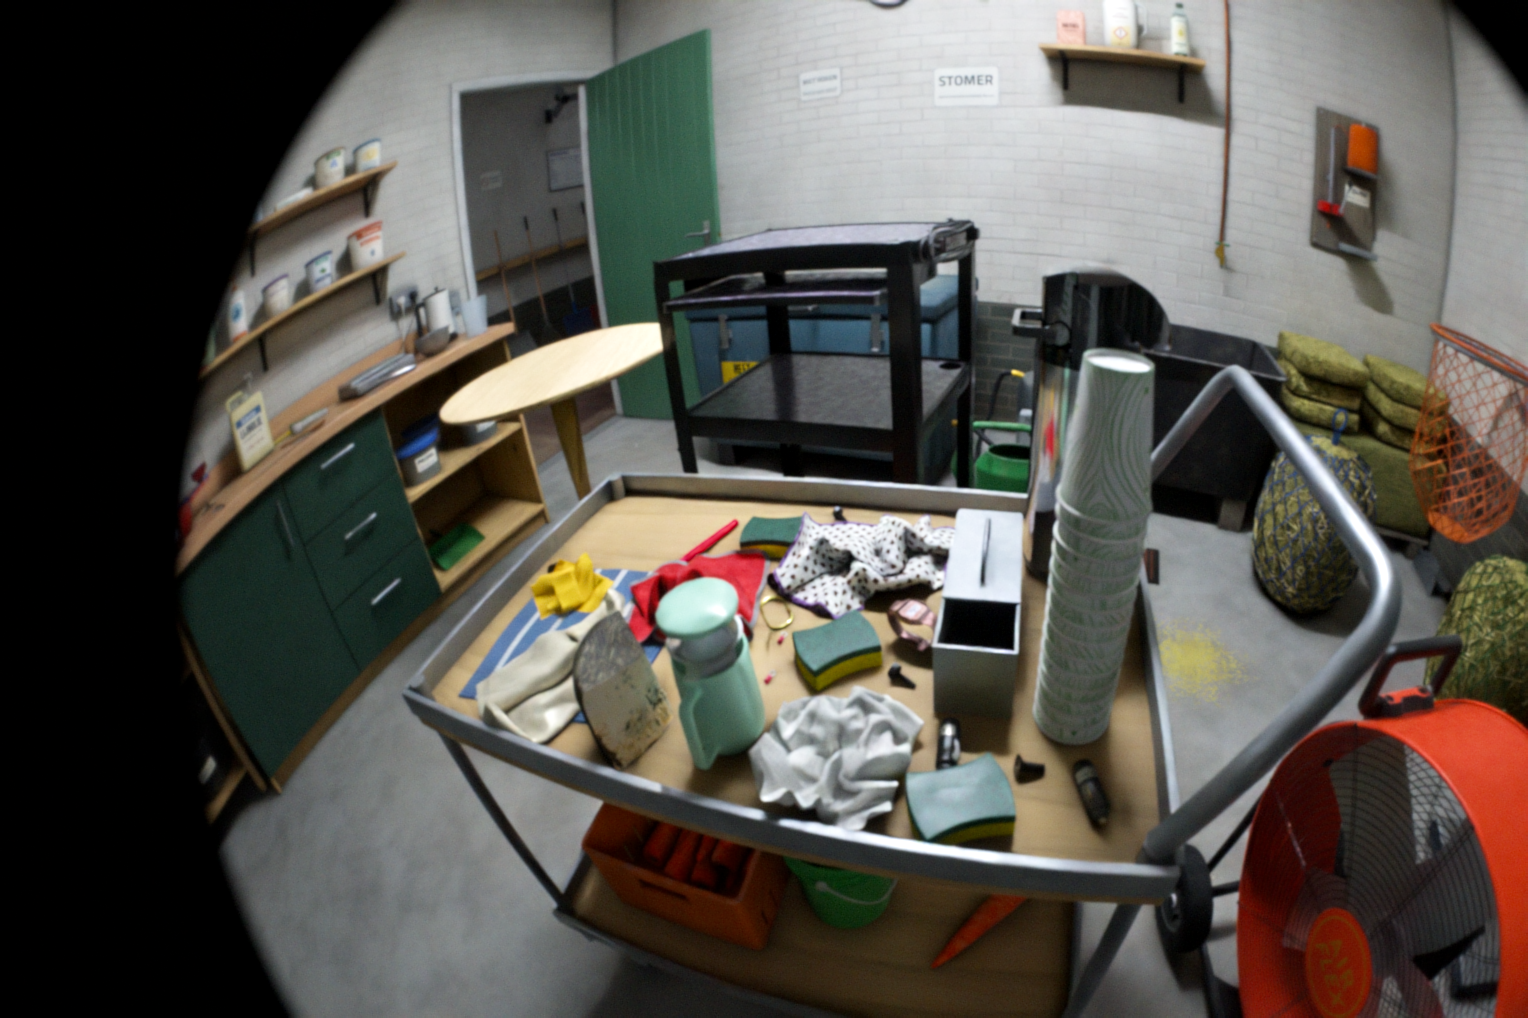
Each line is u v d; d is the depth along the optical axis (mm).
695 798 489
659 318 1324
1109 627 503
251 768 1042
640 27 2351
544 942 1022
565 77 2220
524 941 1013
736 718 539
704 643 560
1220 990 918
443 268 1992
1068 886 446
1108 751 570
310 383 1439
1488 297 1487
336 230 1326
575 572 788
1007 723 605
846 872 804
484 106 3756
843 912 874
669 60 2217
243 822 956
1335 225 1965
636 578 813
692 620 488
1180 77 1900
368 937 883
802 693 642
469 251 2101
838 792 534
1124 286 569
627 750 553
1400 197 1758
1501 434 1494
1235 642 1782
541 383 1330
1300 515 1661
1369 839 683
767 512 950
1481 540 1645
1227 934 1052
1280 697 1581
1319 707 344
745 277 1463
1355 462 1588
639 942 863
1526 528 1326
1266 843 905
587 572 785
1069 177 2330
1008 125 2281
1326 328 2238
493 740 536
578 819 1298
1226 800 392
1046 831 503
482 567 2157
